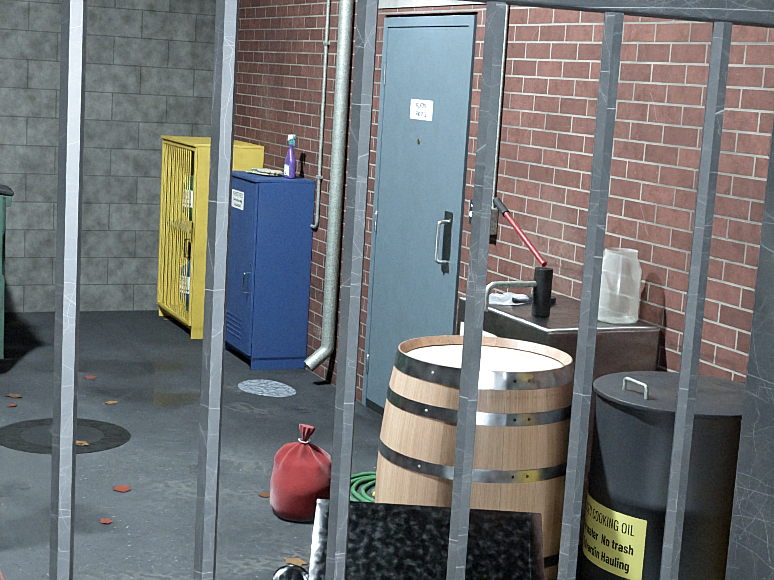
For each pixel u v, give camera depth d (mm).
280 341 8408
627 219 5291
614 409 4242
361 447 6790
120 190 9921
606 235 5425
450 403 4266
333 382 8097
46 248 9773
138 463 6292
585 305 1042
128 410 7231
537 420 4284
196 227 9082
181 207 9891
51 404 7258
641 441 4164
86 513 5559
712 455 4109
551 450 4327
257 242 8237
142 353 8658
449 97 6660
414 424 4336
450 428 4265
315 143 8325
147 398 7513
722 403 4235
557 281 5769
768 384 1145
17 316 9622
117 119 9825
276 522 5591
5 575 4848
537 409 4286
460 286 6585
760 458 1155
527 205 5992
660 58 5084
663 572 1120
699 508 4135
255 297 8291
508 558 3019
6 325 9282
